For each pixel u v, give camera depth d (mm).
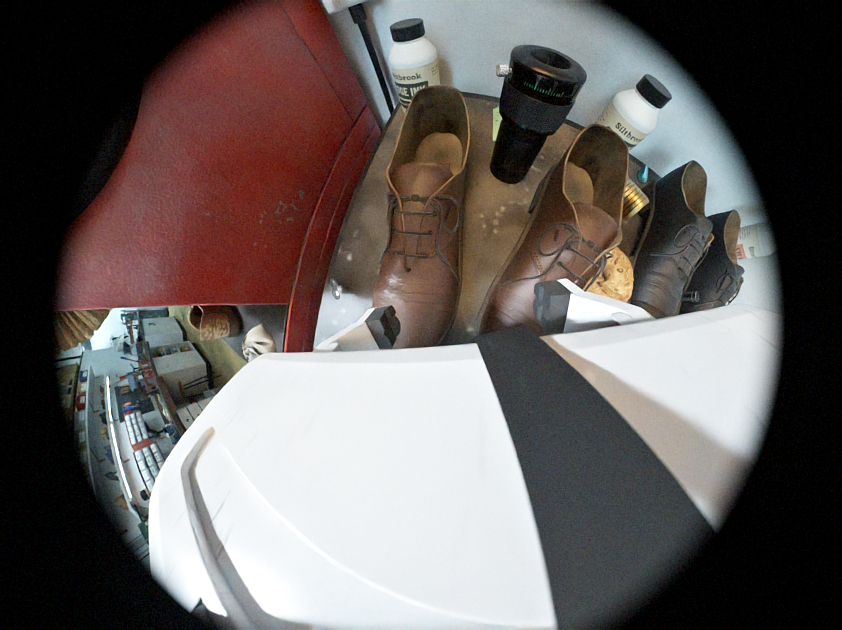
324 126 158
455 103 94
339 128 182
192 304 102
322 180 212
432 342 173
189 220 76
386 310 85
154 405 877
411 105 95
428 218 114
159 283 66
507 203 168
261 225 155
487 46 77
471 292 186
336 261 212
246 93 55
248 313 273
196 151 53
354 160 250
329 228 276
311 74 90
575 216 84
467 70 121
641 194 87
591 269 95
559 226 100
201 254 99
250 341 241
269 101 79
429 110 108
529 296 132
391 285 153
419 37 63
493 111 150
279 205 167
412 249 133
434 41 85
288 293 238
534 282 126
